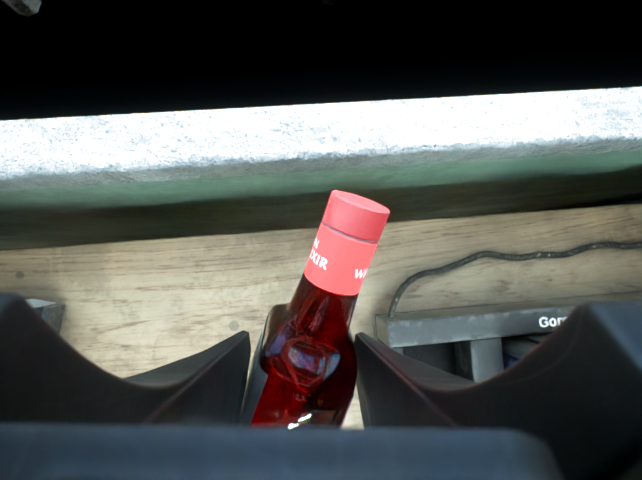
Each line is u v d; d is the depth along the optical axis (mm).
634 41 180
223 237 381
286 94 170
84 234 695
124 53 166
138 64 166
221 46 168
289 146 169
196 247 380
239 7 169
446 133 174
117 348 373
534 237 401
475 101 175
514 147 179
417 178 380
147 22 167
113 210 436
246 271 382
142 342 374
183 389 72
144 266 376
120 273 375
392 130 172
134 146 165
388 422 94
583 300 367
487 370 345
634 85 180
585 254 404
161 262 377
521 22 177
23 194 313
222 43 169
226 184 336
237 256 382
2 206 358
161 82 167
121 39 166
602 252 406
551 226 403
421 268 393
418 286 393
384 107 172
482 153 186
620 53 180
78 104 164
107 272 374
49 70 164
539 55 177
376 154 174
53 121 163
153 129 166
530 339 336
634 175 479
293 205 514
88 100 164
